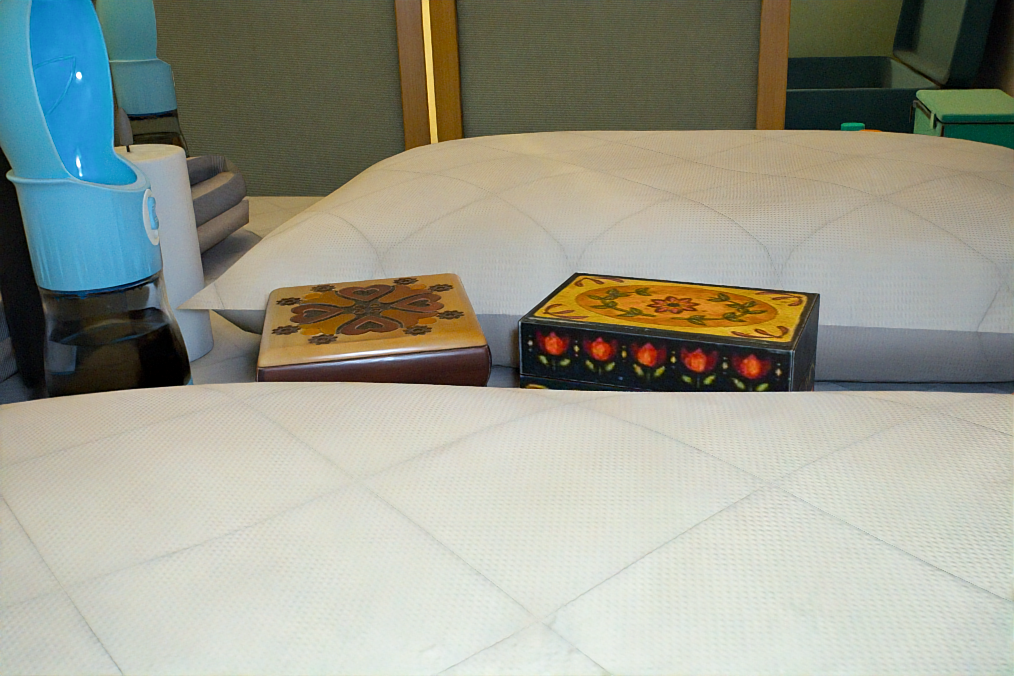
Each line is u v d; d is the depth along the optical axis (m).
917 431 0.339
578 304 0.548
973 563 0.267
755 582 0.264
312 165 1.373
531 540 0.287
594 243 0.647
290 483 0.324
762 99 1.275
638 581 0.268
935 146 0.809
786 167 0.749
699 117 1.304
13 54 0.460
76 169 0.549
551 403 0.376
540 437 0.341
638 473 0.314
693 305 0.539
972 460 0.319
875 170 0.705
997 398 0.380
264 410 0.378
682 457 0.322
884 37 2.085
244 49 1.316
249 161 1.365
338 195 0.789
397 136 1.368
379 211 0.707
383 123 1.361
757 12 1.249
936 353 0.611
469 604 0.263
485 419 0.359
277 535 0.296
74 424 0.376
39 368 0.626
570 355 0.521
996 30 1.653
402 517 0.302
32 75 0.462
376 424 0.360
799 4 2.091
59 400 0.423
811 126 1.640
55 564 0.284
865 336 0.612
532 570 0.275
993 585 0.258
